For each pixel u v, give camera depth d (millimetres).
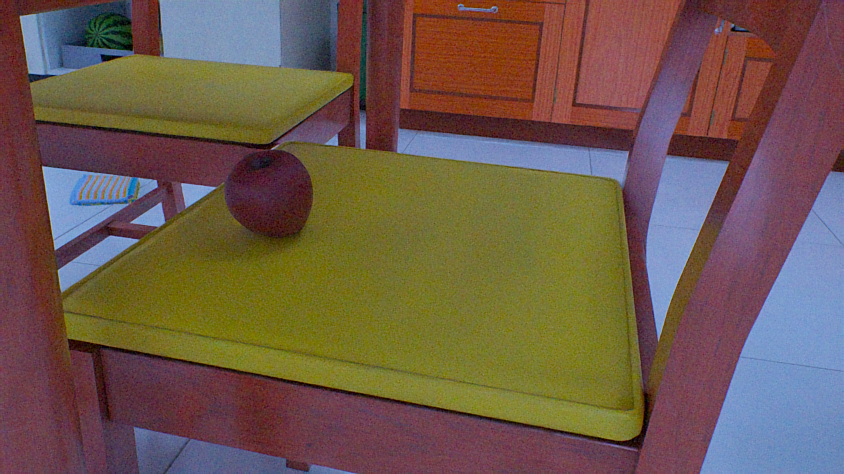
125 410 474
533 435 405
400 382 402
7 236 269
